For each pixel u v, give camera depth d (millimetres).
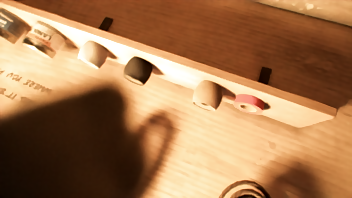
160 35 582
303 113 379
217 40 562
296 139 459
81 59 488
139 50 419
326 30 547
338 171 430
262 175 439
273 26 564
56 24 473
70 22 457
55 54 534
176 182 447
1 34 515
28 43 475
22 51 600
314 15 557
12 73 575
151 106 512
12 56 596
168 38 577
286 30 557
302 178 431
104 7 633
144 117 503
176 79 491
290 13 574
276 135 465
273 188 429
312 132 461
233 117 486
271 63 527
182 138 479
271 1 570
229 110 493
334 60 516
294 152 450
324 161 439
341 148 445
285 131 466
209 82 412
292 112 396
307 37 544
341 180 424
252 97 397
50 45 499
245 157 454
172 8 612
